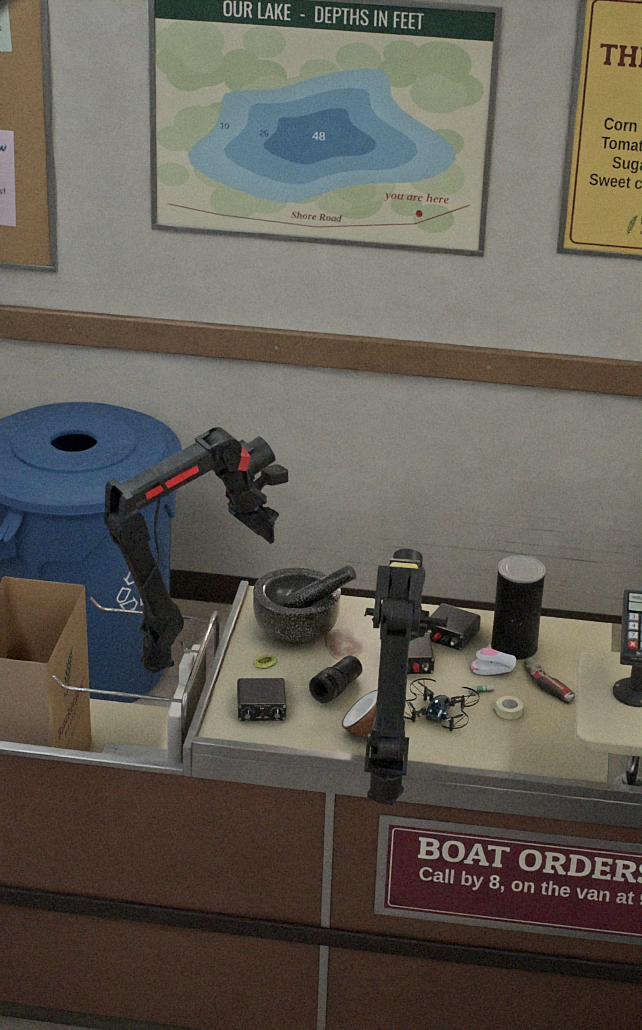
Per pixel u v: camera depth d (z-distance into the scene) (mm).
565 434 5269
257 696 3762
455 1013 3908
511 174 4918
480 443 5323
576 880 3679
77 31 4900
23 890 3908
